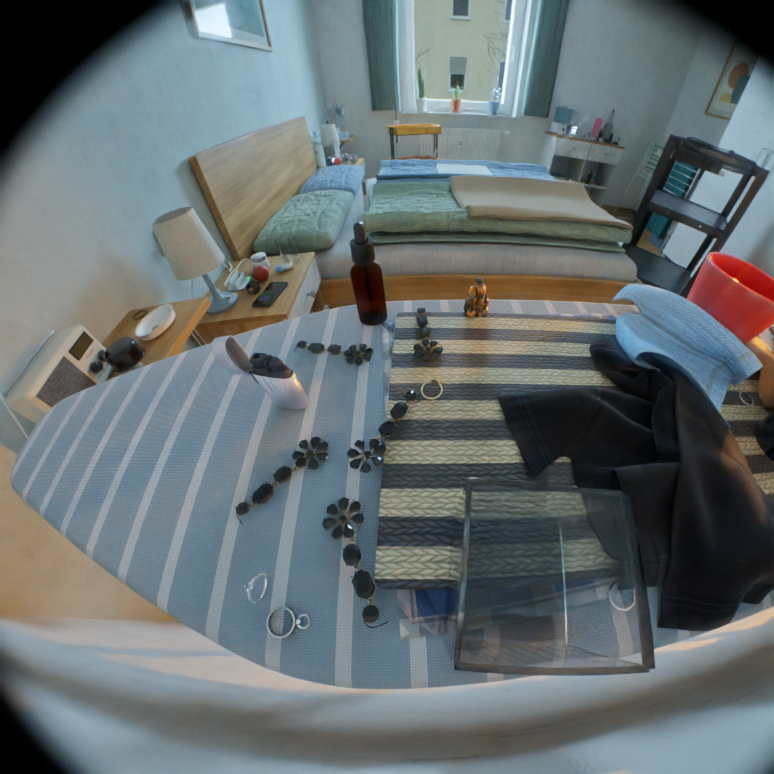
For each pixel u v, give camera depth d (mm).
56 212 400
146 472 211
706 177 1680
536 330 304
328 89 2134
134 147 552
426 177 1626
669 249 2238
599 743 121
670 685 170
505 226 1197
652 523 176
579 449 219
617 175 2847
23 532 365
